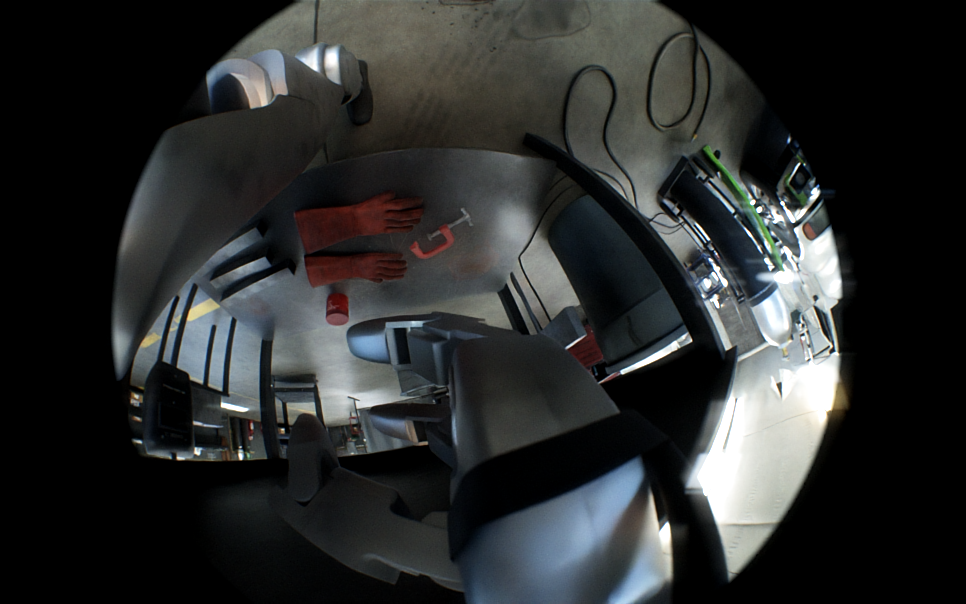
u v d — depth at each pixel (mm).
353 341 99
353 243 504
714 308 5003
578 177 412
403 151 334
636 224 314
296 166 61
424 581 60
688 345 259
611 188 357
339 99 104
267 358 640
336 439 8154
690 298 238
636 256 656
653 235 286
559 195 815
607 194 355
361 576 54
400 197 441
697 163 526
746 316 3402
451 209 531
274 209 286
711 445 78
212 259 218
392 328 96
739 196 396
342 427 8572
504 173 465
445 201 500
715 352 192
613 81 274
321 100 65
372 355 98
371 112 314
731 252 488
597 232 770
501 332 73
